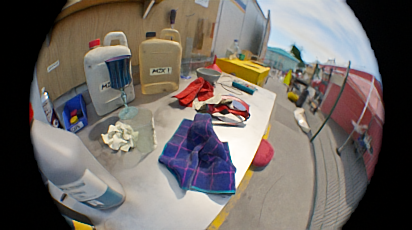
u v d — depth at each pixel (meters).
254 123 0.408
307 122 2.188
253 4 1.136
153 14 0.401
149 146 0.256
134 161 0.211
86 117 0.247
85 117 0.232
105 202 0.084
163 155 0.238
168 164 0.202
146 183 0.178
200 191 0.190
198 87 0.475
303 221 0.422
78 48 0.180
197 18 0.639
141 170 0.199
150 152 0.243
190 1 0.498
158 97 0.454
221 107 0.437
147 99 0.429
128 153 0.222
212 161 0.234
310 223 0.321
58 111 0.157
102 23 0.219
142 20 0.380
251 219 0.613
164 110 0.388
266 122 0.427
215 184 0.190
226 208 0.715
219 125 0.370
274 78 5.919
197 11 0.596
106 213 0.084
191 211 0.152
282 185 0.893
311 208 0.523
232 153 0.283
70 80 0.207
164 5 0.405
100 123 0.266
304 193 0.740
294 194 0.766
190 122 0.353
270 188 0.877
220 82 0.718
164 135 0.297
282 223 0.505
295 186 0.853
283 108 2.535
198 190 0.189
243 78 0.939
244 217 0.637
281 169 1.079
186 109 0.414
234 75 0.974
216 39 0.987
